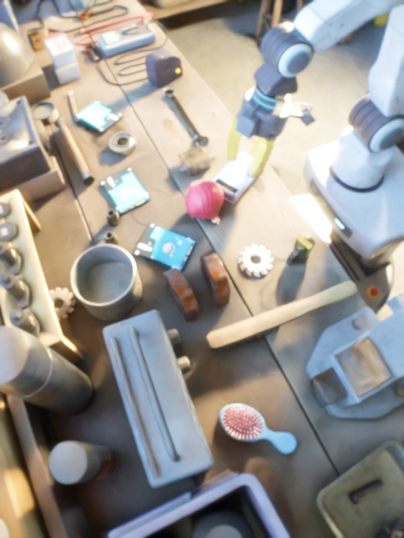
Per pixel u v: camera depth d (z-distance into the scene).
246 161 0.799
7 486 0.435
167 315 0.675
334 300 0.633
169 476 0.451
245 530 0.430
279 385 0.617
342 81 2.203
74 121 0.896
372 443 0.568
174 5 2.173
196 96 0.918
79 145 0.859
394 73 0.639
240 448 0.576
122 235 0.749
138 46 1.015
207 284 0.691
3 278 0.513
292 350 0.641
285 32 0.527
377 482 0.532
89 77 0.970
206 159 0.788
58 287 0.705
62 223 0.766
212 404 0.607
